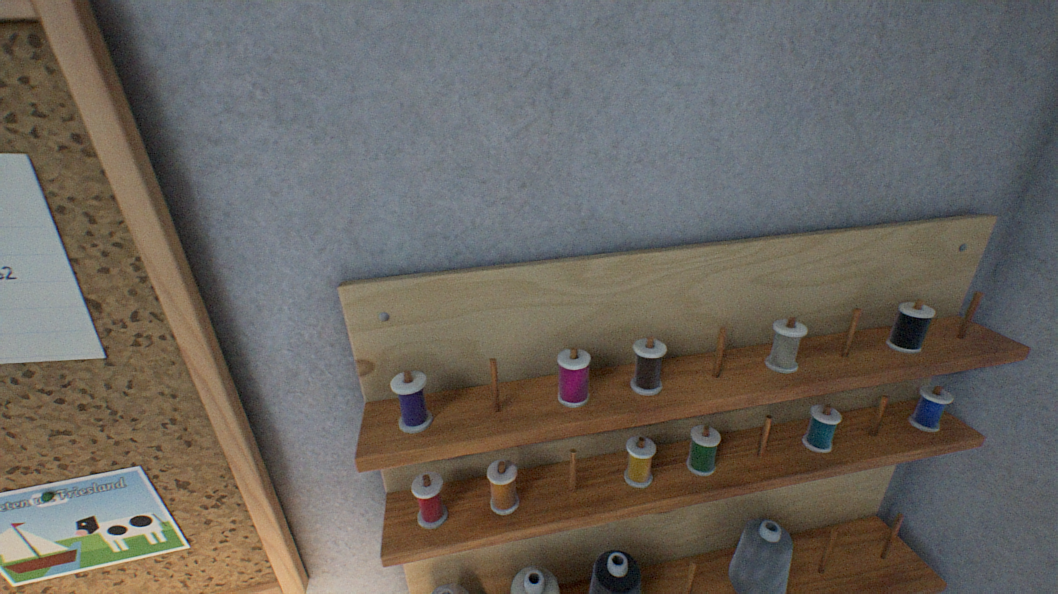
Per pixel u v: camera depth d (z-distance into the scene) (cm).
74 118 28.7
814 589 55.2
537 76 34.0
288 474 44.4
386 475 44.6
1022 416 50.1
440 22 31.4
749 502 57.4
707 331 44.8
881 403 48.1
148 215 31.0
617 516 43.0
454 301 38.3
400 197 35.7
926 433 49.9
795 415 52.3
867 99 39.8
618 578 47.7
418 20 31.1
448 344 39.9
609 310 41.6
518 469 47.6
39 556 41.2
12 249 30.9
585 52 33.9
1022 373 49.7
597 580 48.2
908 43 38.4
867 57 38.2
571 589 56.3
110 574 43.7
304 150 33.0
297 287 37.1
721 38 35.3
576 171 37.5
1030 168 46.2
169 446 39.3
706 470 45.6
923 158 43.3
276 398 40.8
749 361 44.0
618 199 39.2
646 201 39.8
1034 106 43.3
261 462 42.1
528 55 33.3
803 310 46.0
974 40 39.4
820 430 47.1
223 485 42.0
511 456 46.7
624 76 35.1
